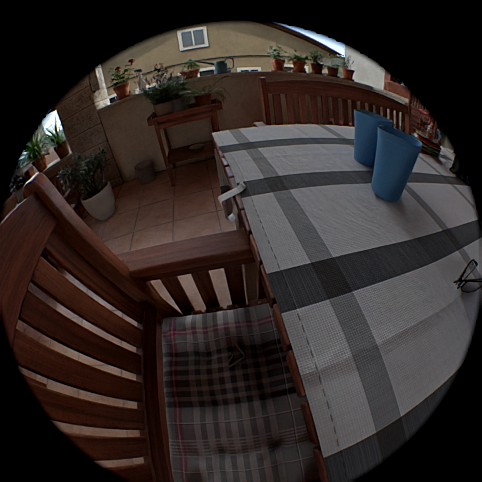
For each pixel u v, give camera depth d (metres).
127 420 0.252
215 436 0.318
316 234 0.214
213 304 0.583
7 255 0.140
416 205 0.240
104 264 0.343
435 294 0.152
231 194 0.271
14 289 0.144
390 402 0.106
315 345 0.146
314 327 0.155
